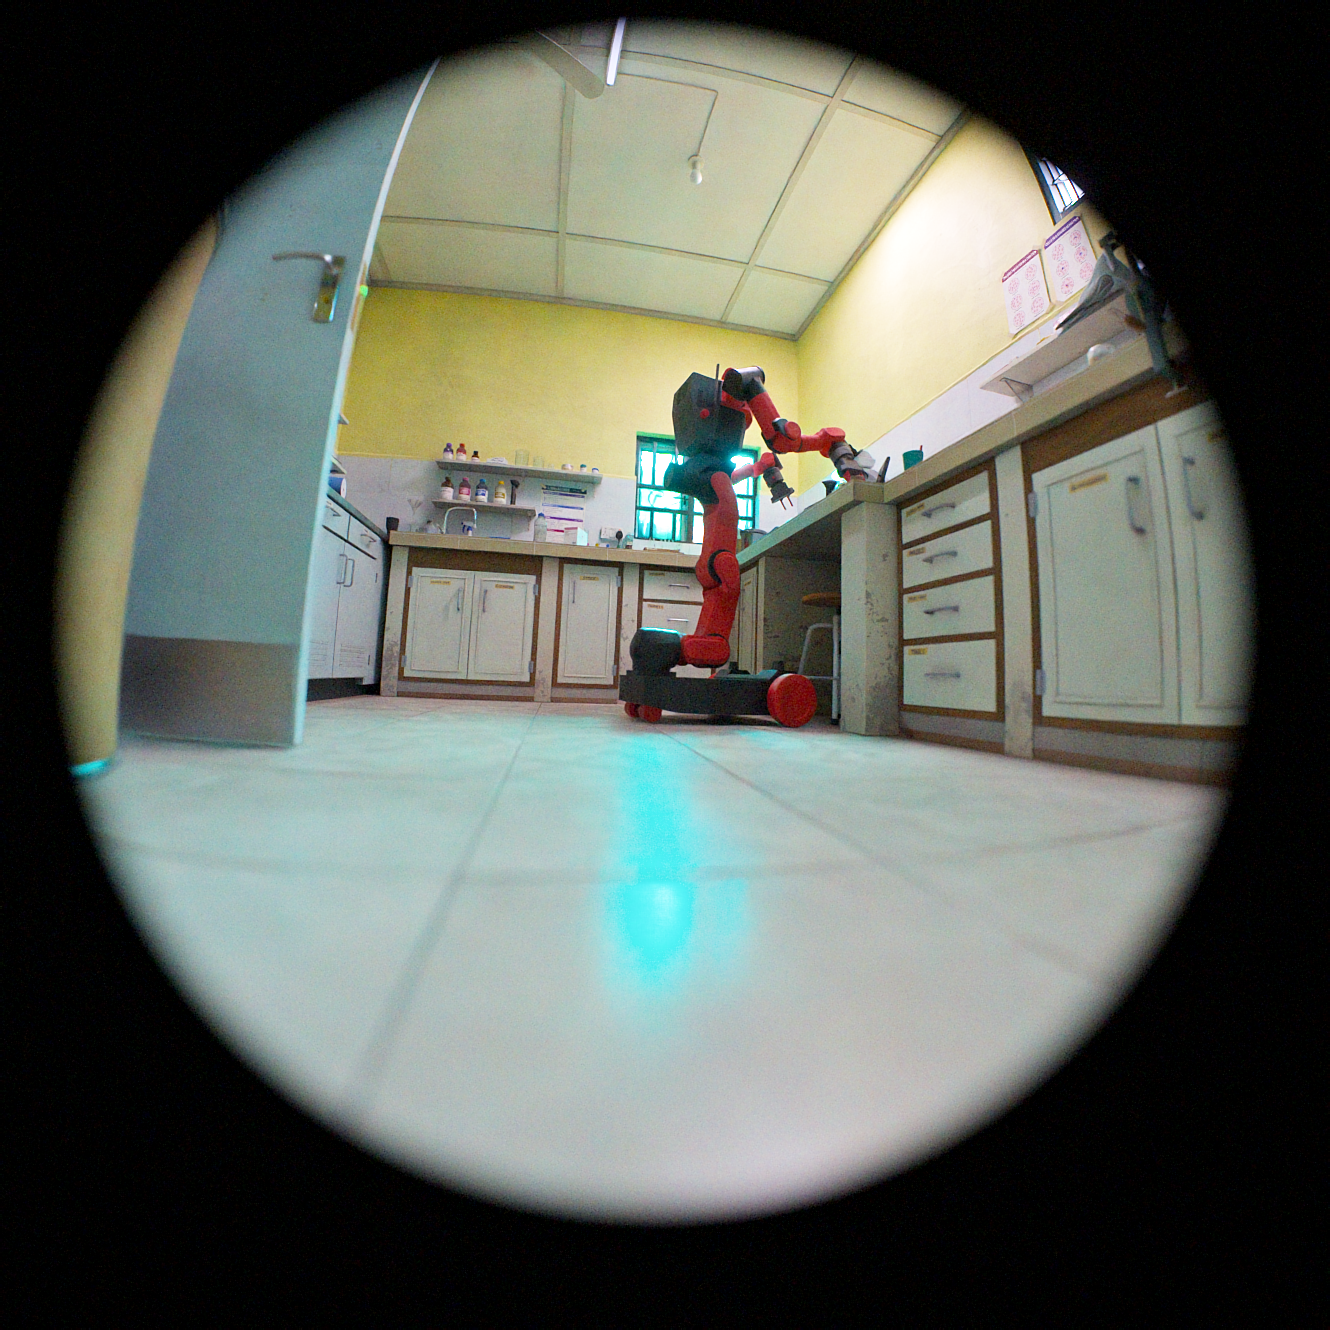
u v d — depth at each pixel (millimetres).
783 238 3000
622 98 2138
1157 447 906
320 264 1034
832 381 3399
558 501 3514
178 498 933
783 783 889
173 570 922
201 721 912
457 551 2836
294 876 388
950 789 855
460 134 2310
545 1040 230
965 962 303
